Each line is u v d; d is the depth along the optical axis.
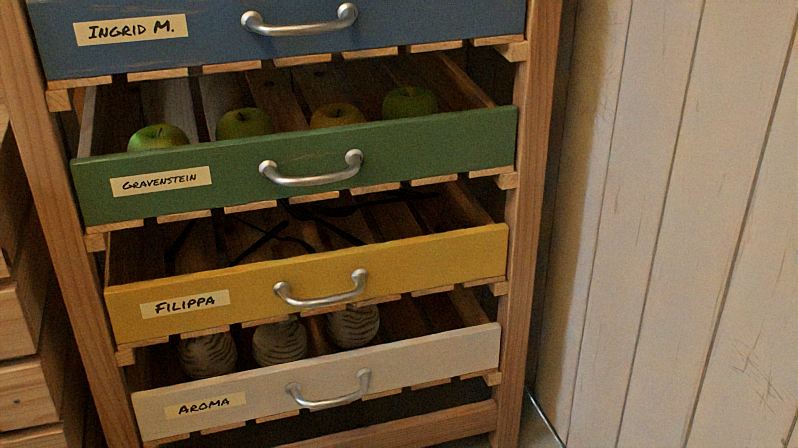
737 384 0.776
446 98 1.116
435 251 0.983
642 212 0.895
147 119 1.257
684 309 0.845
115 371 0.927
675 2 0.775
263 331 1.092
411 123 0.880
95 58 0.745
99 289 0.884
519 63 0.898
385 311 1.237
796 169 0.653
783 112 0.657
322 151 0.865
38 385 0.852
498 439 1.197
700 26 0.751
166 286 0.896
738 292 0.752
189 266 1.056
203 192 0.849
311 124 0.944
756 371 0.744
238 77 1.265
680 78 0.787
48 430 0.894
